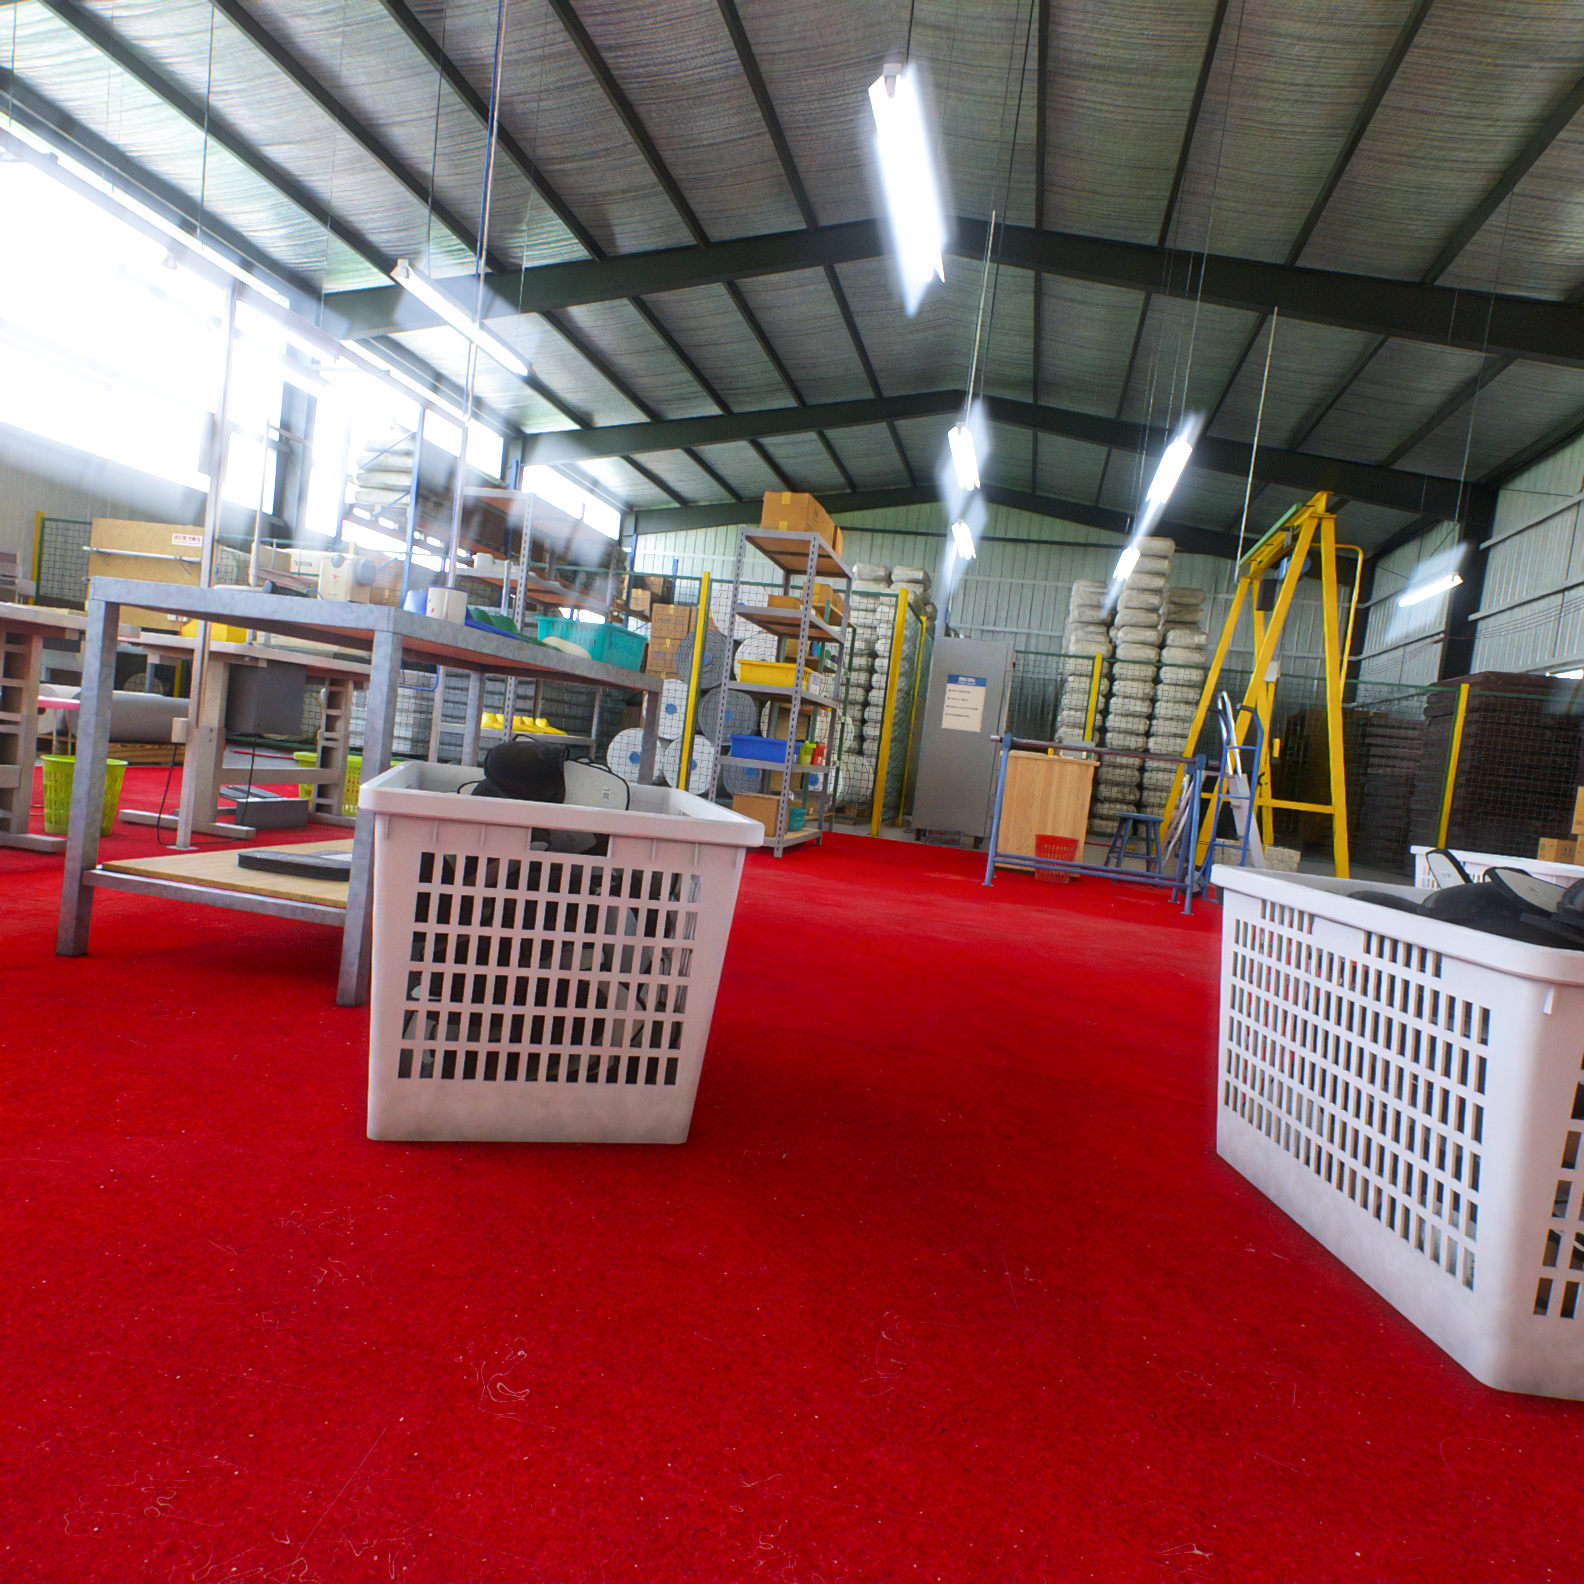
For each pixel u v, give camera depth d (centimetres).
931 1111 193.9
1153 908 569.8
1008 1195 160.0
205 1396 95.7
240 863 247.7
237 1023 198.6
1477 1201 126.1
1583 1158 120.8
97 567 989.7
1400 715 1781.1
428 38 890.4
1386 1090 171.6
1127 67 865.6
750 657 936.1
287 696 449.2
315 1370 100.7
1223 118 898.5
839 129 1023.0
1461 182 905.3
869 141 1043.8
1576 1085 119.8
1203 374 1407.1
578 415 1778.2
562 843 196.9
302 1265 118.4
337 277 1294.4
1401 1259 139.4
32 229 349.9
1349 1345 129.0
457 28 882.2
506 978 155.0
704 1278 125.0
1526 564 1391.4
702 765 947.0
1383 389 1317.8
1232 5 780.2
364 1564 79.5
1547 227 936.0
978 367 1587.7
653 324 1408.6
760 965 303.0
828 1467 95.3
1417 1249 136.7
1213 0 779.8
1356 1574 91.3
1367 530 1885.0
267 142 1030.6
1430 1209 134.1
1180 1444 105.3
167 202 1110.2
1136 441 1620.3
